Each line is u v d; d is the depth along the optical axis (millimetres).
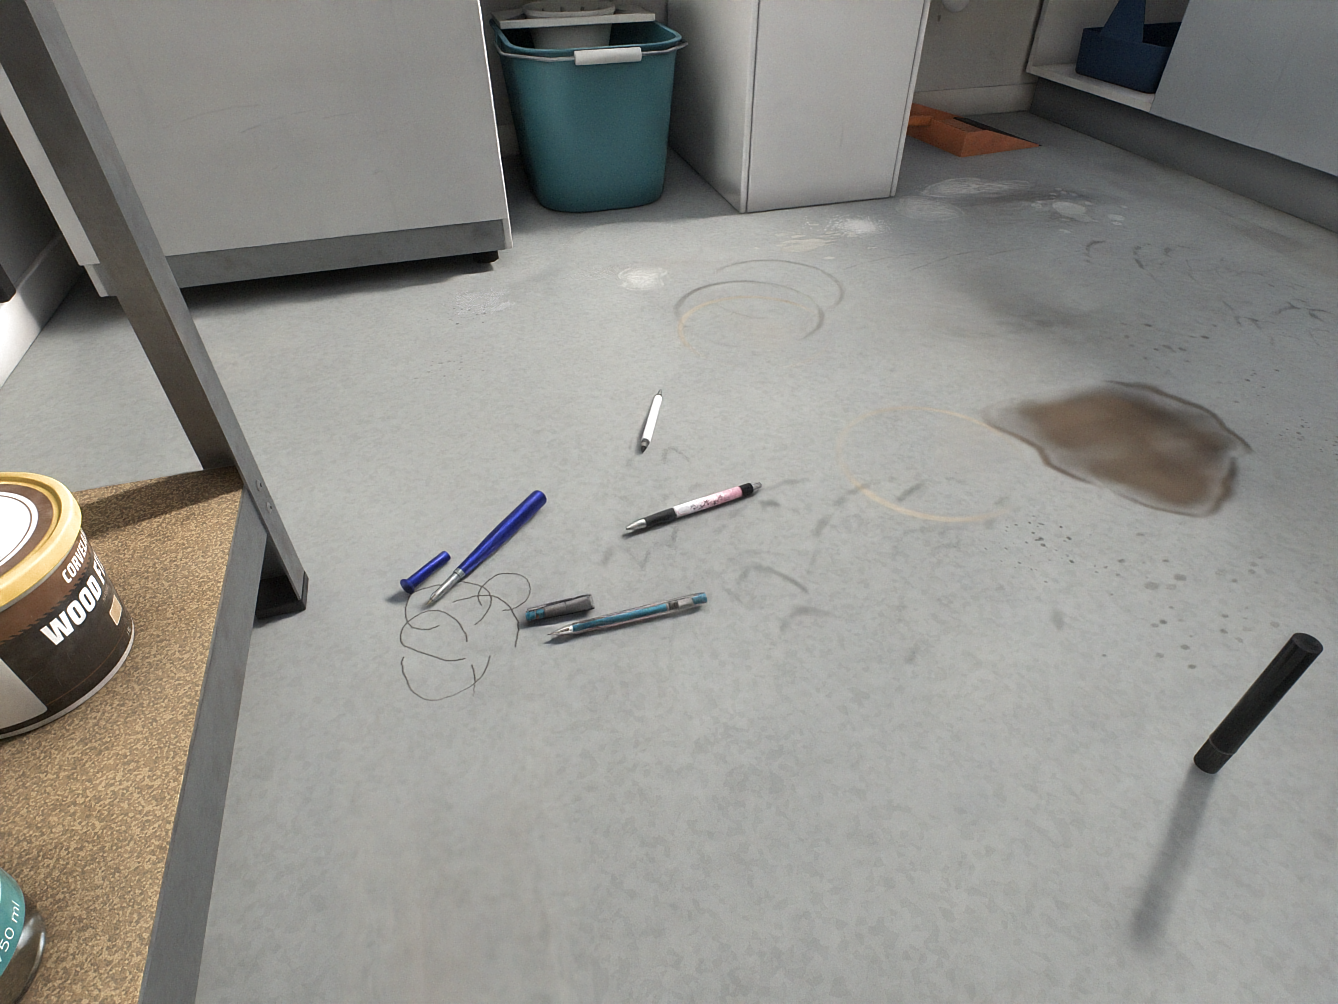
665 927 437
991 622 610
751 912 443
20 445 801
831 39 1171
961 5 1518
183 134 906
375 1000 409
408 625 610
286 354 945
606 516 710
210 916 442
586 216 1304
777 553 671
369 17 887
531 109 1205
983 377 896
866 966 421
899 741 528
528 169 1381
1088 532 690
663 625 609
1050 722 539
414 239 1073
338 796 499
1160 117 1500
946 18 1660
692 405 853
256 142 932
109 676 410
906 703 552
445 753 522
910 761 516
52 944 311
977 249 1188
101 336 984
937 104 1765
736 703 552
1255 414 835
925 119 1595
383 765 516
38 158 879
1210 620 610
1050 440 799
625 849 471
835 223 1275
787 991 411
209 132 912
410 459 779
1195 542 679
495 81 1489
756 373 905
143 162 911
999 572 652
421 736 533
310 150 954
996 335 975
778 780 506
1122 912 441
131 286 468
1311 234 1234
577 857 468
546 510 717
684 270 1132
